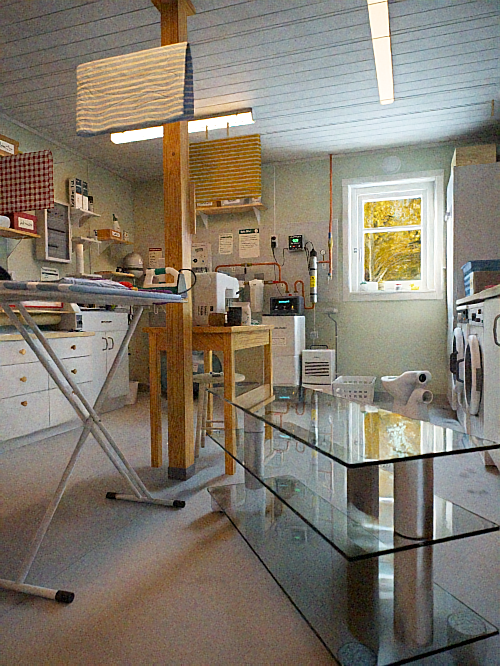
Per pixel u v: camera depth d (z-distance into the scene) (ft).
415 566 3.210
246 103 10.977
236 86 10.170
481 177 11.445
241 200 15.480
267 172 15.169
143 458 8.749
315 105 11.119
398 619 3.300
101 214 15.028
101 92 6.080
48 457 8.885
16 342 9.336
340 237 14.523
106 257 15.277
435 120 12.045
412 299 13.899
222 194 8.830
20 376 9.433
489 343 7.363
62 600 4.261
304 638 3.765
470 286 9.821
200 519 6.039
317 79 9.913
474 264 10.073
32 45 8.578
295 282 14.656
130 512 6.286
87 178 14.372
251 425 6.265
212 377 8.777
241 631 3.859
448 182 13.515
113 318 13.245
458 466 8.063
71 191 13.338
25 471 8.067
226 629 3.886
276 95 10.602
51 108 11.116
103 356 12.810
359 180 14.237
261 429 6.311
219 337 7.767
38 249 12.340
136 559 5.044
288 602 4.247
